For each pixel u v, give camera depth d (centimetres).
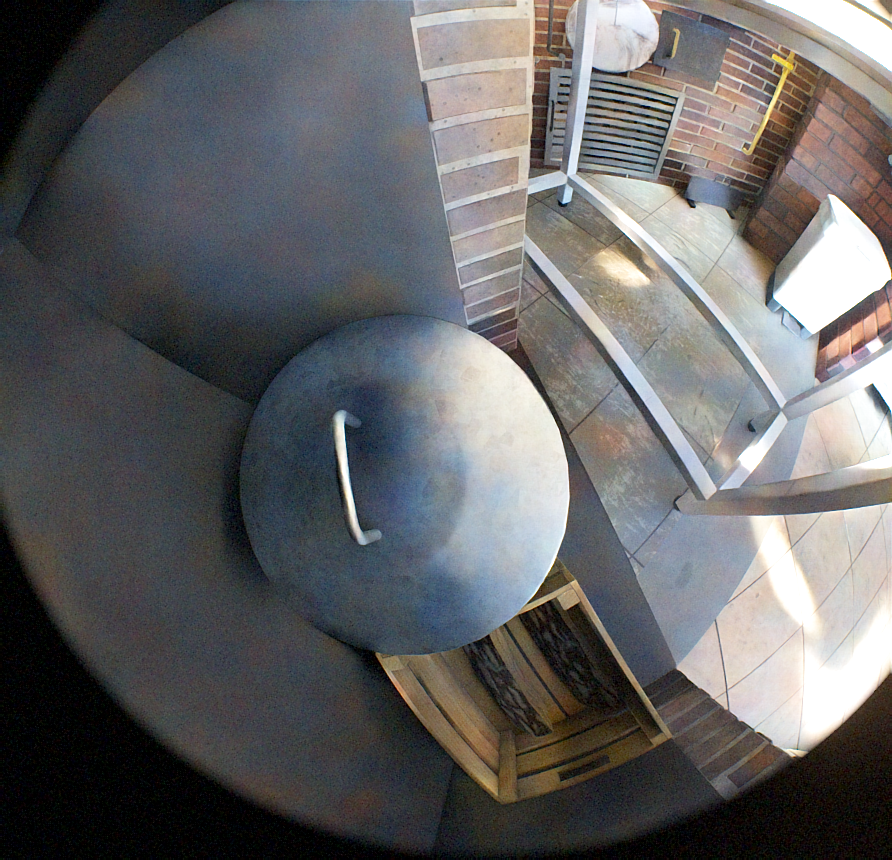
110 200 9.4
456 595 16.7
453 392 23.8
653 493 53.9
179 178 13.1
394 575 16.9
